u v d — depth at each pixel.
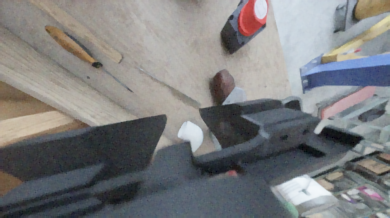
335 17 0.882
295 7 0.813
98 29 0.168
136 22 0.170
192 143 0.246
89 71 0.198
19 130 0.112
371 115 1.429
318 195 0.282
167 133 0.303
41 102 0.191
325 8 0.840
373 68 0.709
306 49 0.992
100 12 0.159
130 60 0.196
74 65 0.190
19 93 0.176
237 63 0.223
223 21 0.183
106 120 0.184
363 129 1.849
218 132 0.067
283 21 0.851
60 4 0.150
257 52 0.217
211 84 0.241
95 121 0.167
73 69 0.193
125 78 0.212
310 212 0.317
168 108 0.260
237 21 0.150
